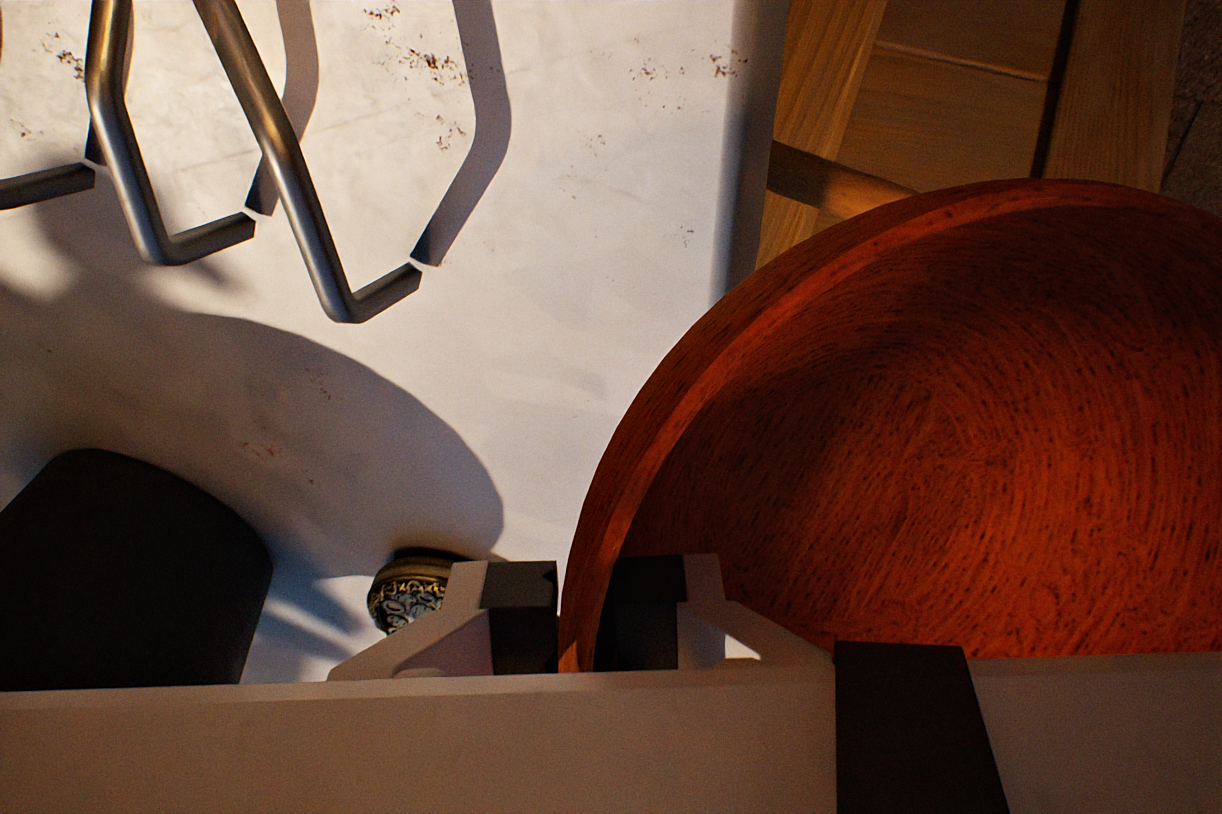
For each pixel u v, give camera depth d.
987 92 0.871
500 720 0.132
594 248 0.246
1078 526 0.224
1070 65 0.867
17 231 0.308
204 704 0.137
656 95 0.212
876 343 0.208
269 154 0.203
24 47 0.253
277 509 0.384
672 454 0.197
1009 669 0.138
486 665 0.175
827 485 0.218
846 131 0.852
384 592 0.372
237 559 0.393
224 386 0.335
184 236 0.248
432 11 0.213
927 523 0.227
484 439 0.315
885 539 0.225
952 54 0.891
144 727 0.133
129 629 0.358
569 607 0.164
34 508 0.376
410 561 0.369
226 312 0.307
